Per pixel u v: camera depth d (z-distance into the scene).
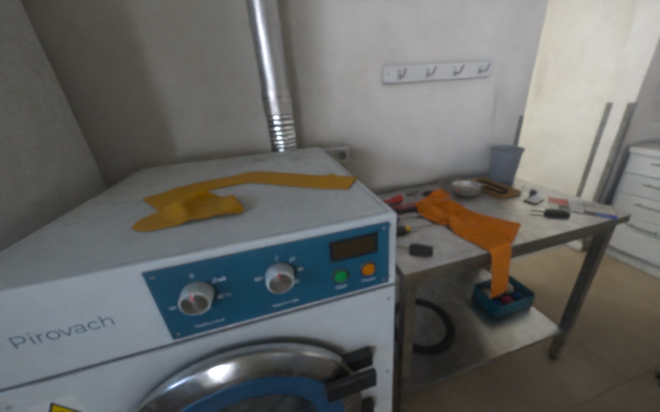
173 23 0.875
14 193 0.566
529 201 1.120
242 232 0.379
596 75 1.948
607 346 1.377
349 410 0.499
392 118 1.230
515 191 1.230
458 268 0.803
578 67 2.048
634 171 1.789
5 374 0.323
